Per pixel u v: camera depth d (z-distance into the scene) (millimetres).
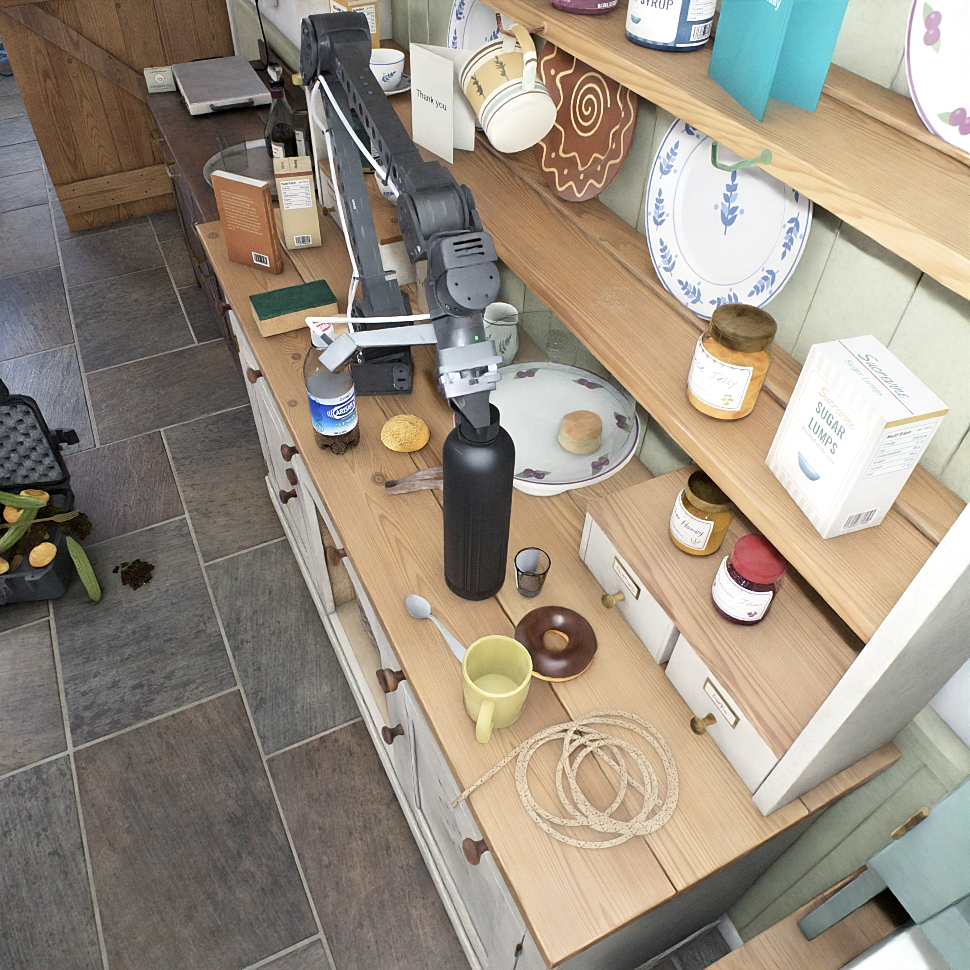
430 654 975
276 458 1928
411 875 1622
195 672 1940
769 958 829
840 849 1096
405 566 1069
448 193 821
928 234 463
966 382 668
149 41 3069
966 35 547
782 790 791
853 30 656
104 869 1606
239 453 2483
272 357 1382
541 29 756
